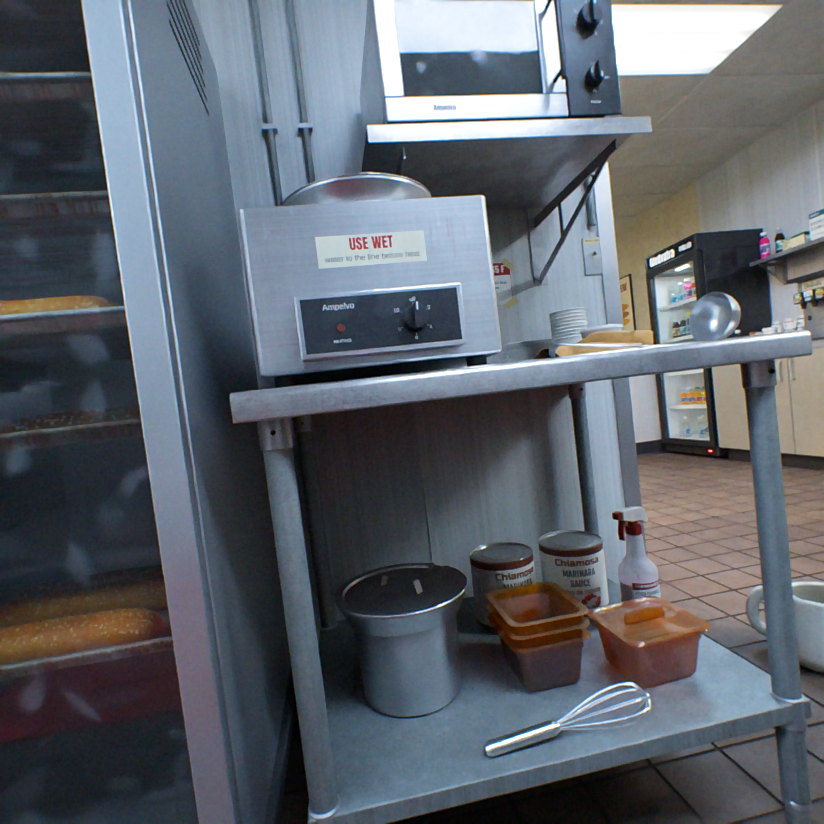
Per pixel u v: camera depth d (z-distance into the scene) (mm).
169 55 773
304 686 673
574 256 1449
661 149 4139
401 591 945
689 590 1768
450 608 872
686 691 857
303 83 1319
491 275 728
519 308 1425
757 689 839
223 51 1286
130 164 584
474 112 967
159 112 676
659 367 708
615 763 746
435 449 1395
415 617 833
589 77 991
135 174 585
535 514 1446
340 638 1213
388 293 672
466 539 1415
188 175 799
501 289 1415
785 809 830
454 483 1406
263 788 780
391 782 729
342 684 1007
